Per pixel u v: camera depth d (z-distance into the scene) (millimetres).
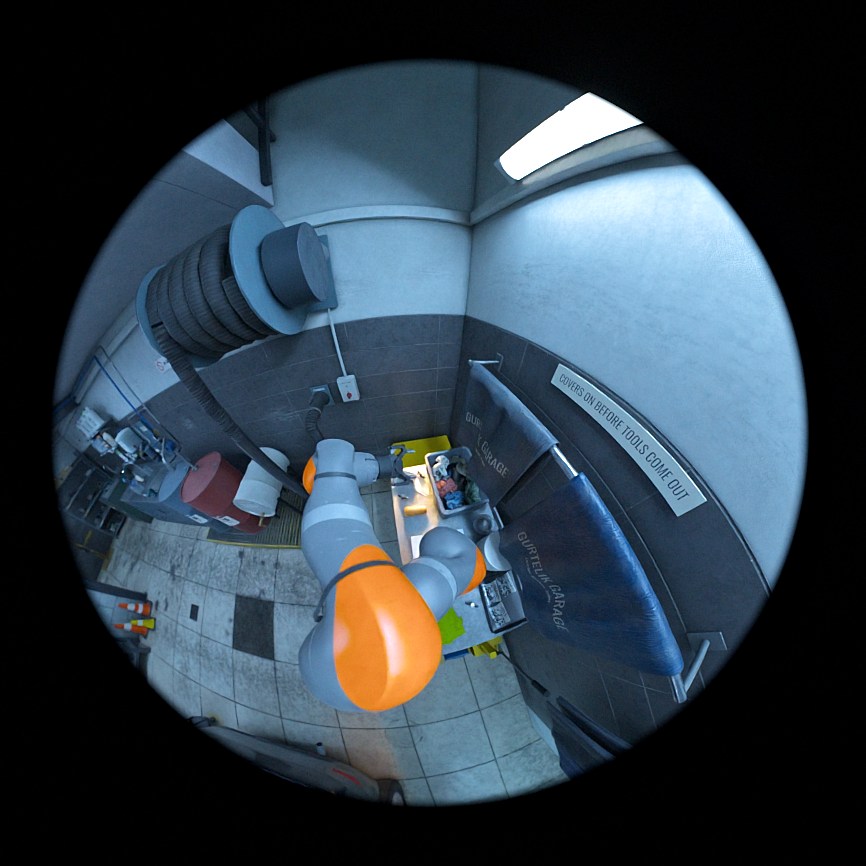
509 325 605
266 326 410
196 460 1071
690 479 115
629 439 249
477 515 912
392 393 1272
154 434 608
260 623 673
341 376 1066
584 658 201
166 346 190
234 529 1195
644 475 214
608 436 306
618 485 279
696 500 97
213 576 790
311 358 913
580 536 254
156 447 680
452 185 375
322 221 391
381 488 1940
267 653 486
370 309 820
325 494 264
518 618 494
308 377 995
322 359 942
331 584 129
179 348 241
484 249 562
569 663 243
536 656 434
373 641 81
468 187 383
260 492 975
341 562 155
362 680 53
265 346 747
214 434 984
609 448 305
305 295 417
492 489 659
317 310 709
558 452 335
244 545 1131
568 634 207
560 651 312
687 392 119
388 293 779
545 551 358
